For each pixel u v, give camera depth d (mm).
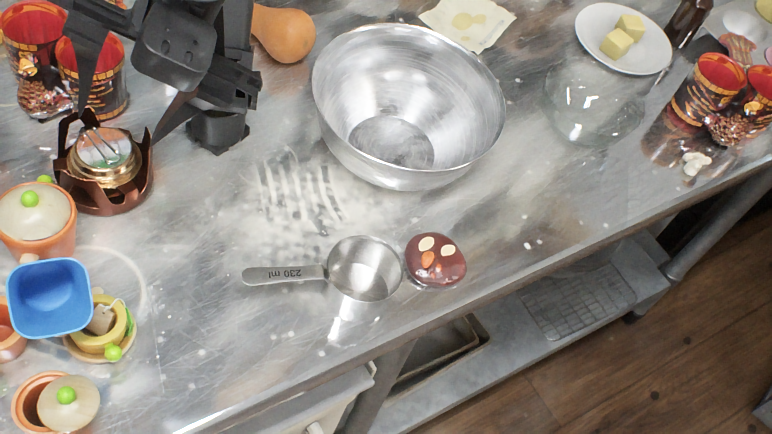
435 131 986
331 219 890
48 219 729
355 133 968
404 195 931
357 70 966
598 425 1820
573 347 1926
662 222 1963
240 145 923
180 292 801
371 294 843
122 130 857
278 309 812
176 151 900
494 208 948
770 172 1492
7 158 848
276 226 870
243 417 757
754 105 1022
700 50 1211
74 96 860
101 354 738
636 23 1160
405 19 1111
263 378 767
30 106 848
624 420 1841
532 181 986
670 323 2028
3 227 723
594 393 1866
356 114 975
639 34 1163
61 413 653
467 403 1784
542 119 1053
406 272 870
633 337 1980
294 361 783
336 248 814
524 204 962
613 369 1914
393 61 978
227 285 816
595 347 1939
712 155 1081
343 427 1443
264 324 799
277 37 966
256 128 943
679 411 1885
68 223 743
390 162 953
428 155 972
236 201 878
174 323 780
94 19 570
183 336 774
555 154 1021
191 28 535
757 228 2286
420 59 976
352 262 858
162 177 875
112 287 788
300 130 955
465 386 1540
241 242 849
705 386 1941
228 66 632
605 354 1934
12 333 732
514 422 1781
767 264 2213
